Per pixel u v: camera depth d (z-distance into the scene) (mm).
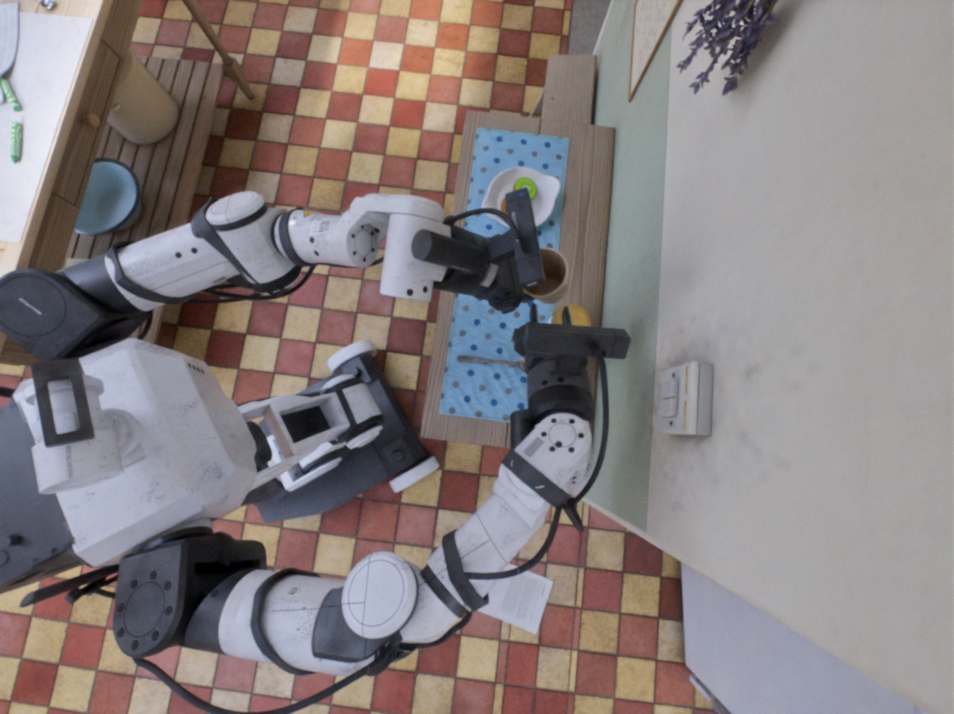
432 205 483
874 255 295
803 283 359
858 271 307
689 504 492
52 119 1080
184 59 2005
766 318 400
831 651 295
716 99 544
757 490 383
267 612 442
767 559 360
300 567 1642
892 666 249
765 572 360
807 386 341
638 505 627
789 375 362
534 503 446
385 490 1691
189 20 2042
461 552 442
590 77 1252
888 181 291
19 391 502
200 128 1757
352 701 1567
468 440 880
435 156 1931
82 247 1668
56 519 474
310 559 1647
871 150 307
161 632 442
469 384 898
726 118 514
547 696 1574
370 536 1663
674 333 583
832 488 306
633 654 1600
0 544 461
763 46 455
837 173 336
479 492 1693
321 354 1778
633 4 980
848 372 305
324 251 542
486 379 900
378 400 1558
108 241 1673
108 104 1239
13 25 1122
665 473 559
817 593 307
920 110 273
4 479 475
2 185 1049
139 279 553
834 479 305
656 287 661
